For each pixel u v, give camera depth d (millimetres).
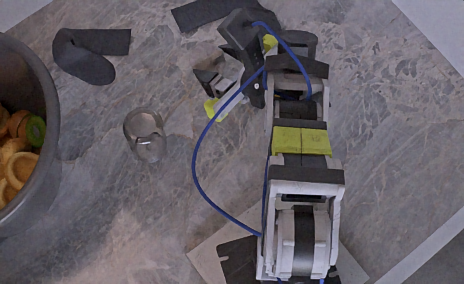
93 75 1101
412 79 1121
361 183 1046
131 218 1017
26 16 1152
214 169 1051
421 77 1123
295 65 794
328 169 643
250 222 1003
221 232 996
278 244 627
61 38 1094
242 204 1029
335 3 1177
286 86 795
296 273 637
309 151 687
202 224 1016
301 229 632
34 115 1026
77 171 1044
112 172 1045
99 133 1070
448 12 1043
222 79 905
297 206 656
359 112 1094
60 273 979
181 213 1022
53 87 839
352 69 1125
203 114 1087
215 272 972
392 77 1121
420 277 1716
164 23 1153
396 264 996
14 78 951
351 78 1118
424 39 1153
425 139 1078
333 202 650
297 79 803
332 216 651
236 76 908
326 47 1140
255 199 1033
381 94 1108
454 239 1758
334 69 1124
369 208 1030
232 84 899
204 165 1053
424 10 1105
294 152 684
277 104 784
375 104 1100
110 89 1101
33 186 784
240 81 896
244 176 1047
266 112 783
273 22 1128
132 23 1152
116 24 1151
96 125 1075
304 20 1161
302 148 691
